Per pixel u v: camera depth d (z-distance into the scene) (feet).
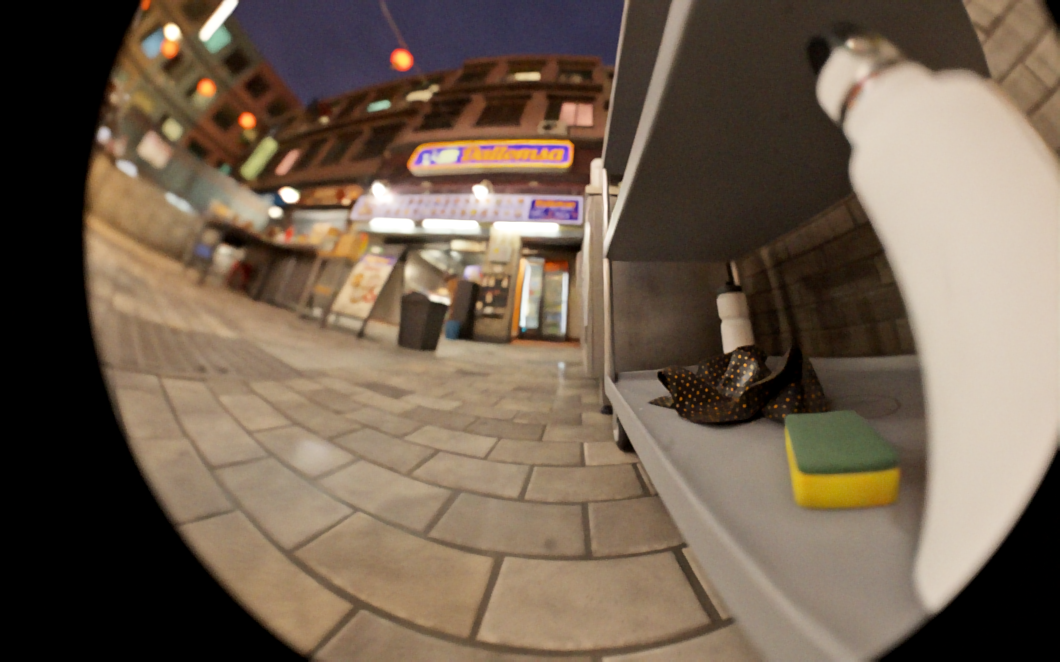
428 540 0.328
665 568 0.312
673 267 2.542
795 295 1.647
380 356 2.882
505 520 0.523
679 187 0.976
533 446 1.194
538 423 1.613
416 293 5.023
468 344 7.763
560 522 0.551
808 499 0.179
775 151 0.712
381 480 0.521
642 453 0.533
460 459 0.897
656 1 0.940
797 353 0.660
